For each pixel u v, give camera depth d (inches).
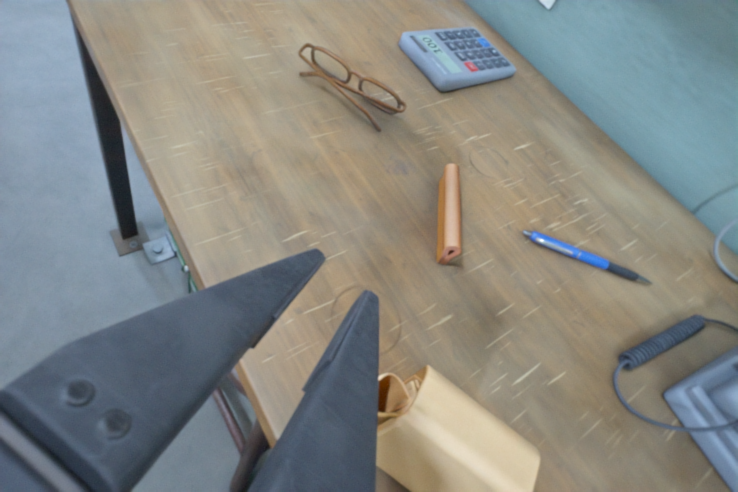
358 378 4.40
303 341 13.49
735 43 18.93
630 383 15.46
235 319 4.11
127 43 19.07
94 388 2.95
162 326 3.61
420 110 21.34
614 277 18.16
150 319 3.60
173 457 36.12
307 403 3.96
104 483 2.65
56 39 59.63
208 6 21.98
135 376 3.16
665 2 20.50
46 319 39.69
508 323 15.65
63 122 52.24
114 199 40.11
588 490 13.02
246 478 33.13
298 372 12.93
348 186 17.48
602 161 22.58
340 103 20.21
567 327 16.16
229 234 14.97
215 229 14.95
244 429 38.52
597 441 13.95
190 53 19.68
